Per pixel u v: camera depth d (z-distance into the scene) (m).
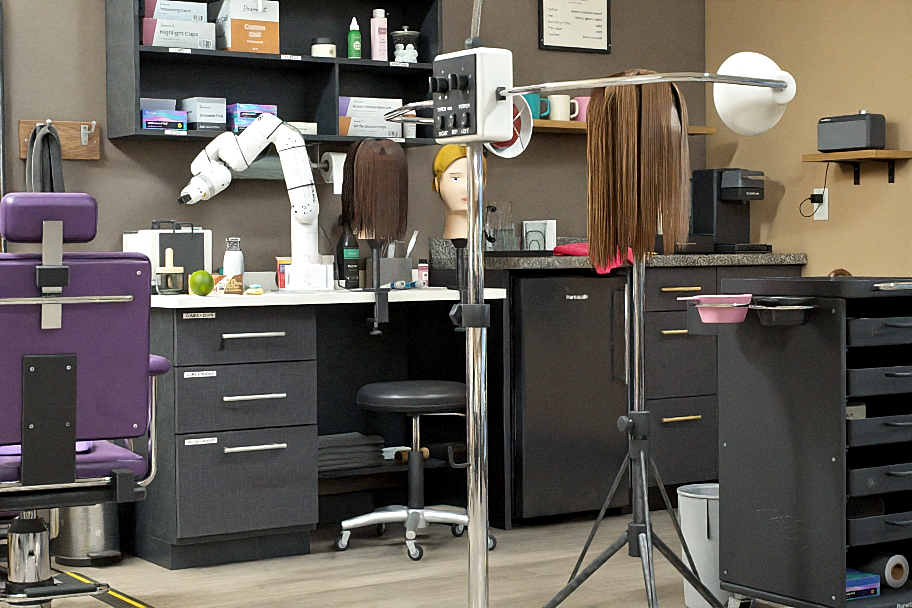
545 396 5.379
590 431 5.486
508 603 4.264
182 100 5.094
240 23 5.090
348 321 5.524
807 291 3.553
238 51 5.053
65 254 3.607
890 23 5.619
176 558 4.752
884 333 3.547
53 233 3.541
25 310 3.559
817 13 5.903
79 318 3.613
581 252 5.452
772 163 6.114
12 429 3.595
